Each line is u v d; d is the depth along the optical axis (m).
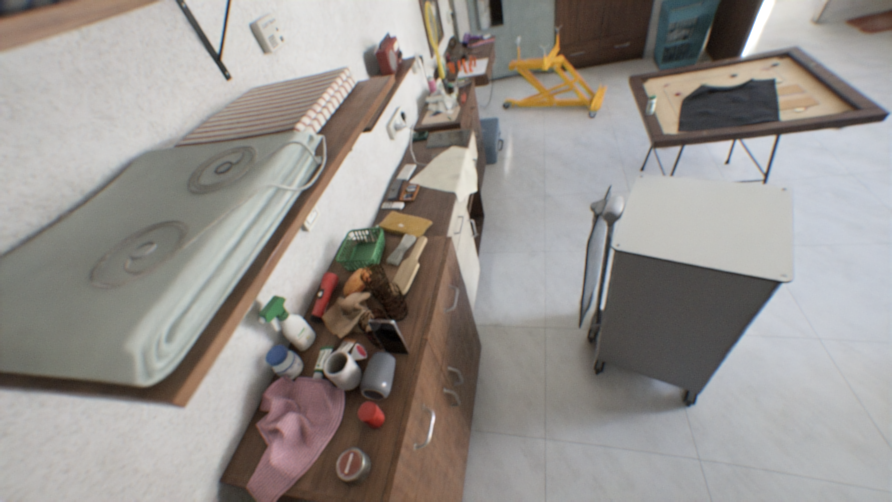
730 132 1.781
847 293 1.789
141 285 0.448
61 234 0.582
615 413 1.644
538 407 1.740
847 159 2.360
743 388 1.601
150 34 0.788
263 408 1.018
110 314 0.420
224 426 0.944
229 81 0.972
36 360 0.422
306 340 1.139
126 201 0.624
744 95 1.994
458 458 1.432
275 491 0.875
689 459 1.471
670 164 2.715
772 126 1.739
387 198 1.856
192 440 0.861
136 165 0.707
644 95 2.205
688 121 1.952
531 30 3.986
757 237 1.086
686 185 1.301
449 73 2.825
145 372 0.382
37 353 0.422
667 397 1.641
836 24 3.496
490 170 3.200
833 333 1.680
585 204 2.629
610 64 4.103
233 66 0.986
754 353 1.688
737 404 1.565
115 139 0.719
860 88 2.800
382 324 0.961
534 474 1.554
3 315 0.459
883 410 1.463
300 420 0.965
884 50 3.046
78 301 0.452
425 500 1.047
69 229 0.587
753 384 1.604
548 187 2.858
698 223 1.172
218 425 0.927
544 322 2.049
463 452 1.517
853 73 2.941
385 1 1.932
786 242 1.054
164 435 0.800
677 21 3.397
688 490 1.408
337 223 1.470
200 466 0.880
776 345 1.693
